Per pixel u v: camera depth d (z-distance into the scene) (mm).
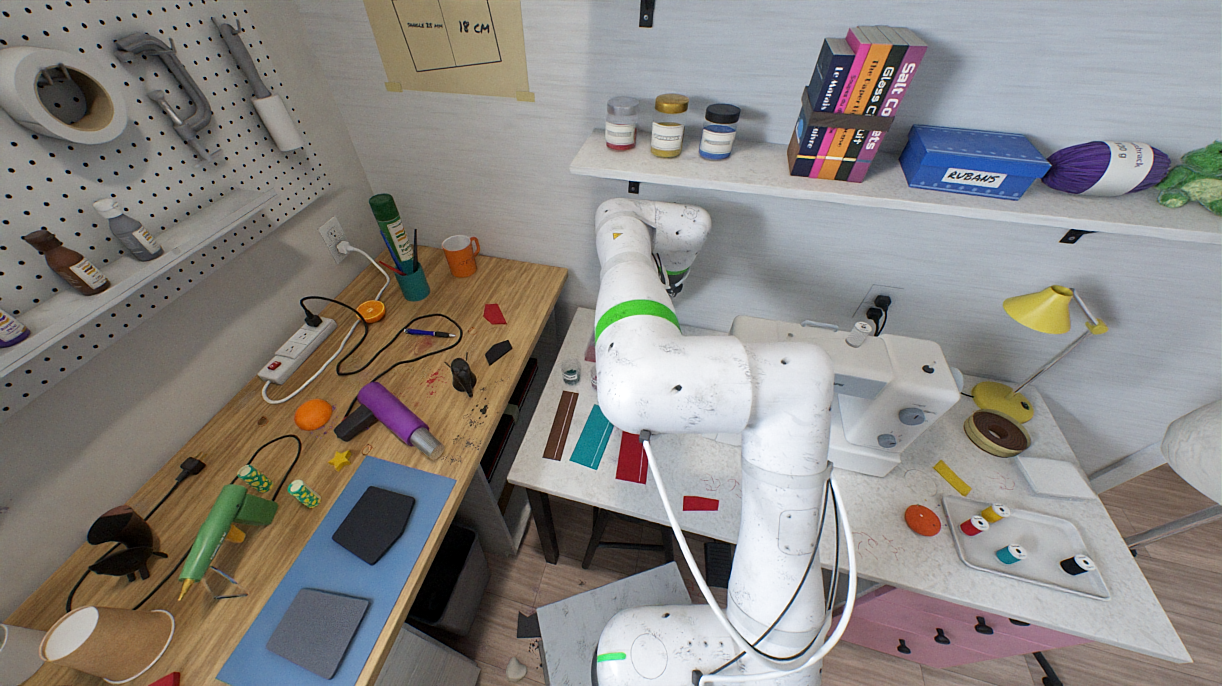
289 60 939
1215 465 757
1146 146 641
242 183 869
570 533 1582
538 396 1432
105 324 699
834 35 725
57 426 681
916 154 718
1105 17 628
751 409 493
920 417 759
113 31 645
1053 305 755
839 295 1080
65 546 718
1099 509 880
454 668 1018
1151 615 752
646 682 536
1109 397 1080
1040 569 802
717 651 552
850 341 806
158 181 733
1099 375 1044
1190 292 859
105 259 684
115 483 770
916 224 908
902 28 669
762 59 776
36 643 608
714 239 1063
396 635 648
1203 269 824
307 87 992
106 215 635
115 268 680
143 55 683
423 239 1338
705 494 918
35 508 674
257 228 917
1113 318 937
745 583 556
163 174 738
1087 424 1158
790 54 759
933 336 1092
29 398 630
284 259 1016
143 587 680
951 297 1003
